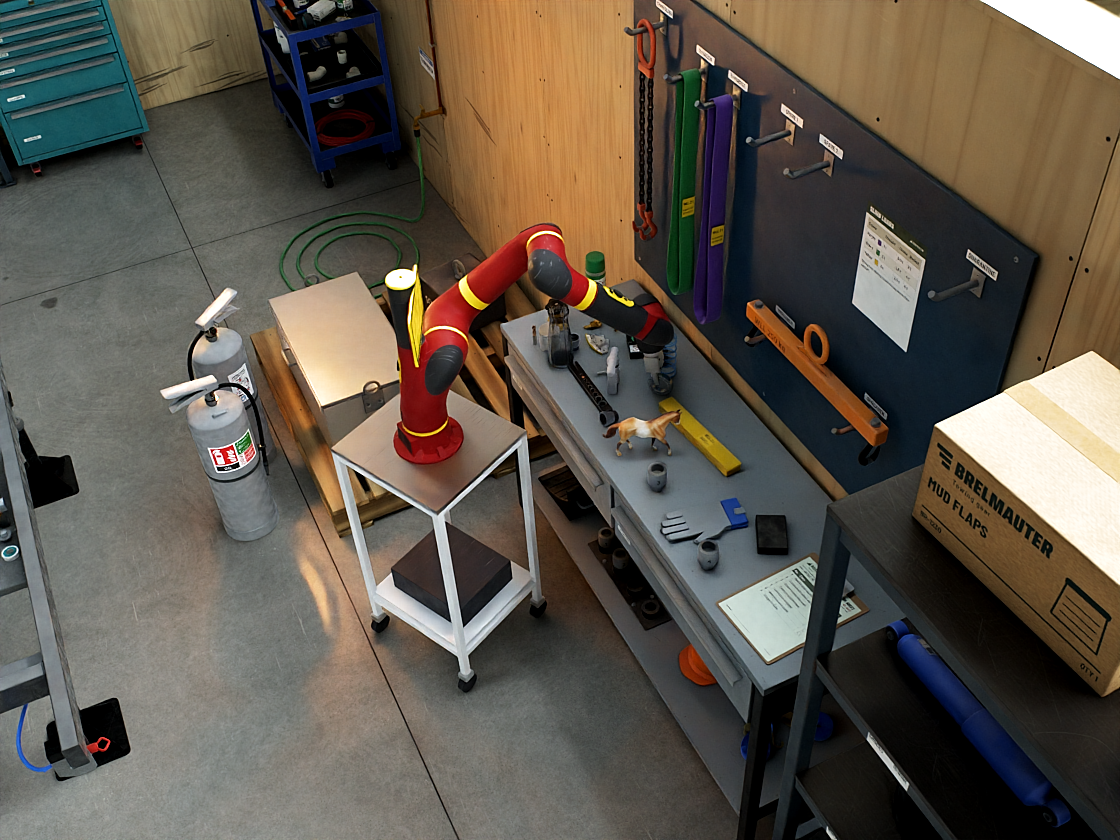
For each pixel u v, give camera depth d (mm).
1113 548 1693
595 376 3765
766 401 3511
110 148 6672
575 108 4113
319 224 6022
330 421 4440
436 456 3517
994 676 1808
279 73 7169
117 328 5516
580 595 4276
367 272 5719
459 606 3872
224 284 5713
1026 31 2104
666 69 3374
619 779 3754
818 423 3268
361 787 3783
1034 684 1794
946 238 2493
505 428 3600
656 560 3306
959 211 2425
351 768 3832
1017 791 2067
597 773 3773
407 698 4008
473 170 5458
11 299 5719
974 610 1895
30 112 6150
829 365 3108
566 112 4199
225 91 7068
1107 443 1838
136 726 3987
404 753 3861
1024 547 1799
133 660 4179
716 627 3073
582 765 3796
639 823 3646
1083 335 2245
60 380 5275
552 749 3842
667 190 3635
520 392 4031
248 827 3706
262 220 6082
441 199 6130
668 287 3875
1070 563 1719
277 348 5117
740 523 3282
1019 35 2134
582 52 3899
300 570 4428
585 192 4293
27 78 6040
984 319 2470
